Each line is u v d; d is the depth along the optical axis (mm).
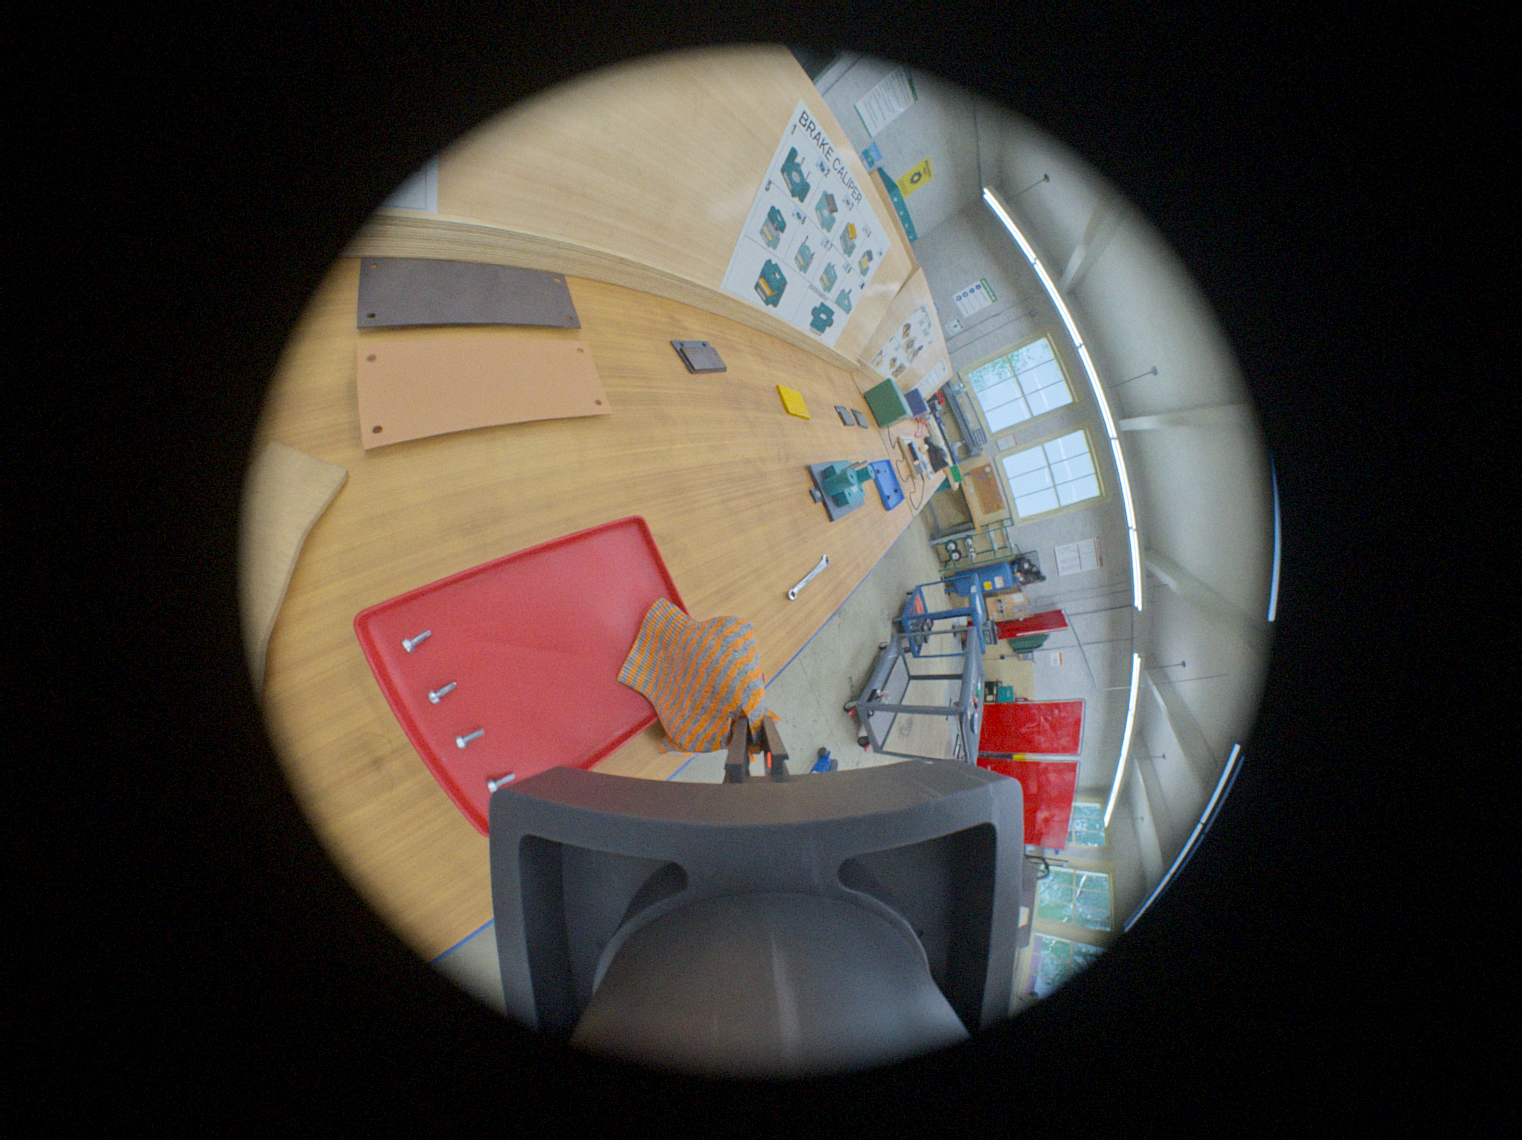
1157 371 1462
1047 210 1580
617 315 248
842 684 1888
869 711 1734
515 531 160
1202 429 1156
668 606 197
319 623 70
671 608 196
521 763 128
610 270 229
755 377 403
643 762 182
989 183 1936
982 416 3810
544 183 126
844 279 465
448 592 123
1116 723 3379
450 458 134
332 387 77
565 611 172
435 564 122
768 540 335
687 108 124
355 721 73
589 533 188
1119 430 1980
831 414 573
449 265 120
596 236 196
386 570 101
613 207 180
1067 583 3668
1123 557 2927
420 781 88
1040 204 1604
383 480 103
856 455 610
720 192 222
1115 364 2116
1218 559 1283
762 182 231
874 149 1579
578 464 200
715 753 1128
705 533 274
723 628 163
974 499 4352
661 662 188
